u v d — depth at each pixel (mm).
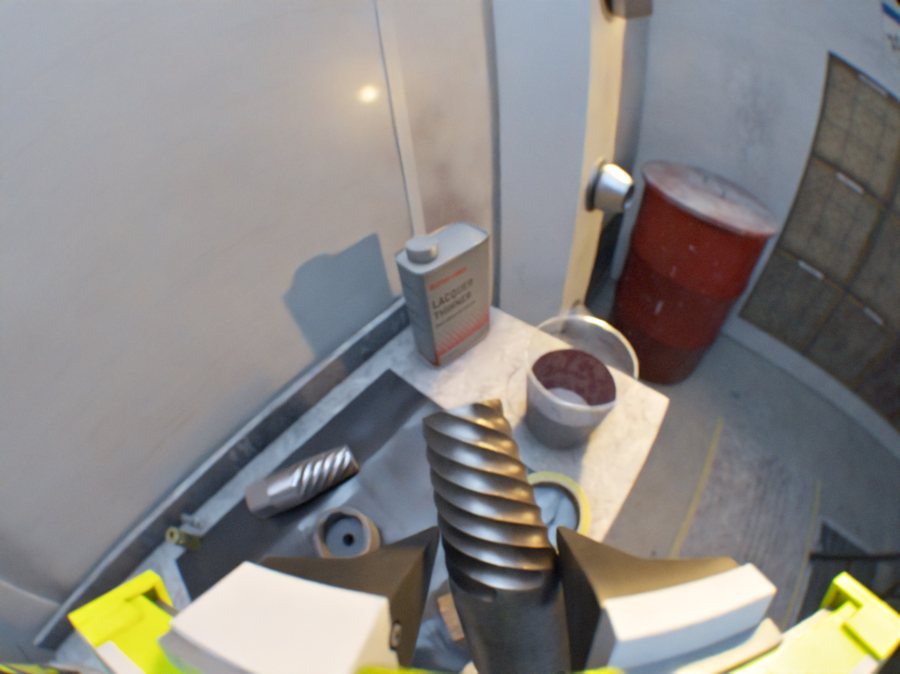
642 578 53
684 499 1016
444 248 386
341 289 443
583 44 353
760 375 1301
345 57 274
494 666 74
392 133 378
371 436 420
